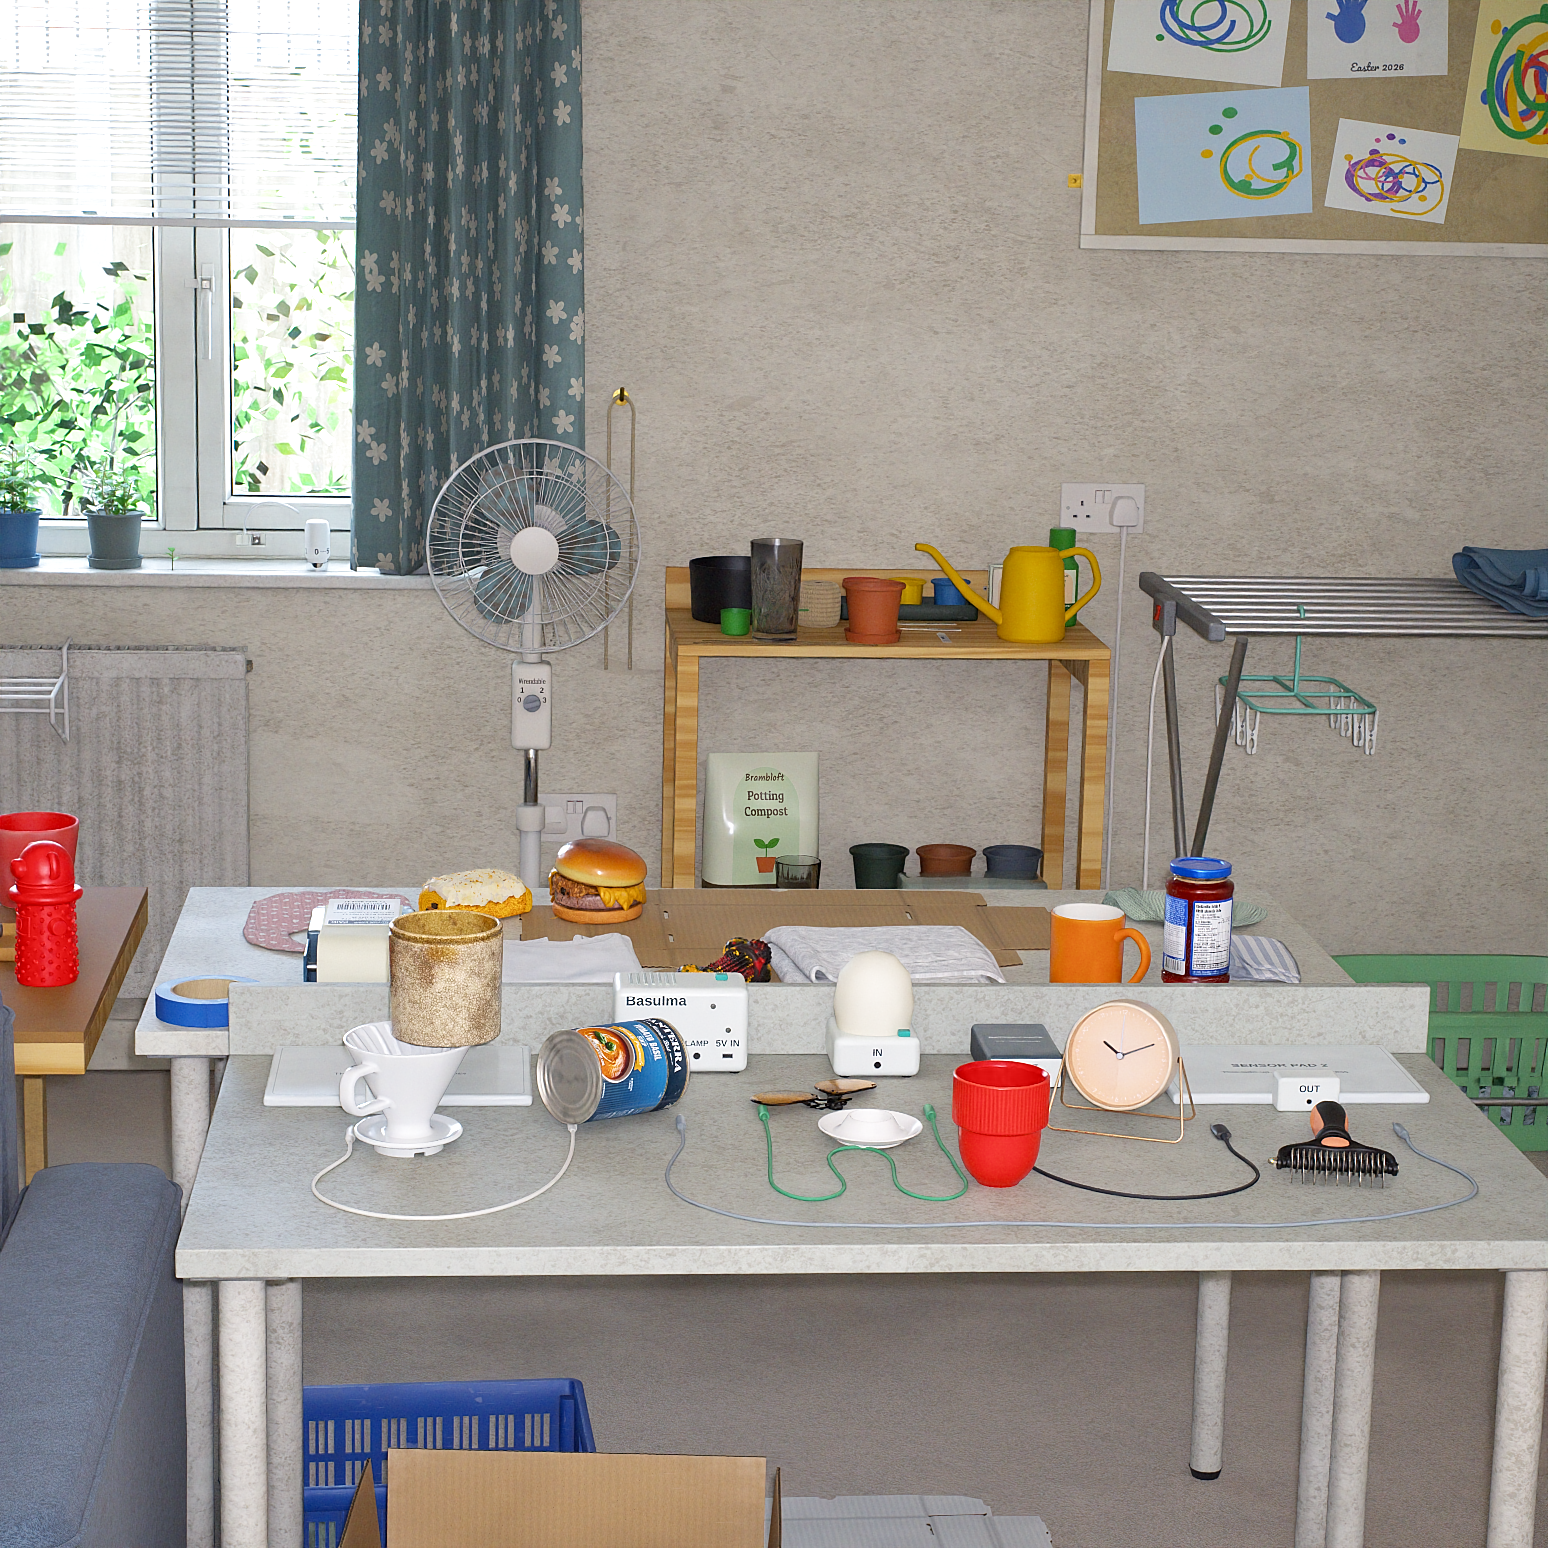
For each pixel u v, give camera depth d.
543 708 5.260
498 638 5.605
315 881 5.662
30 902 3.420
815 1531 3.894
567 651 5.619
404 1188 2.840
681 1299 4.662
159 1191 3.200
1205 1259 2.754
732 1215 2.784
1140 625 5.695
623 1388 4.335
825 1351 4.480
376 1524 3.200
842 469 5.596
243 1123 3.008
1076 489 5.628
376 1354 4.432
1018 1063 2.911
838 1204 2.825
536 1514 3.222
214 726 5.504
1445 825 5.814
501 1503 3.221
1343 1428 3.397
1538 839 5.834
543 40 5.339
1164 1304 4.688
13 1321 2.847
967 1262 2.737
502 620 5.160
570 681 5.630
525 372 5.447
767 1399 4.310
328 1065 3.156
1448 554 5.716
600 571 5.173
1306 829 5.794
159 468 5.647
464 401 5.391
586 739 5.653
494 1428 4.195
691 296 5.516
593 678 5.632
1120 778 5.747
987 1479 4.075
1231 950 3.677
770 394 5.561
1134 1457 4.153
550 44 5.310
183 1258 2.679
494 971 2.917
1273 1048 3.290
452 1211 2.784
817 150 5.486
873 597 5.260
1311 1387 3.518
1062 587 5.336
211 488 5.664
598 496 5.570
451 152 5.281
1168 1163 2.957
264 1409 2.755
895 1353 4.479
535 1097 3.107
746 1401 4.301
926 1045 3.277
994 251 5.544
